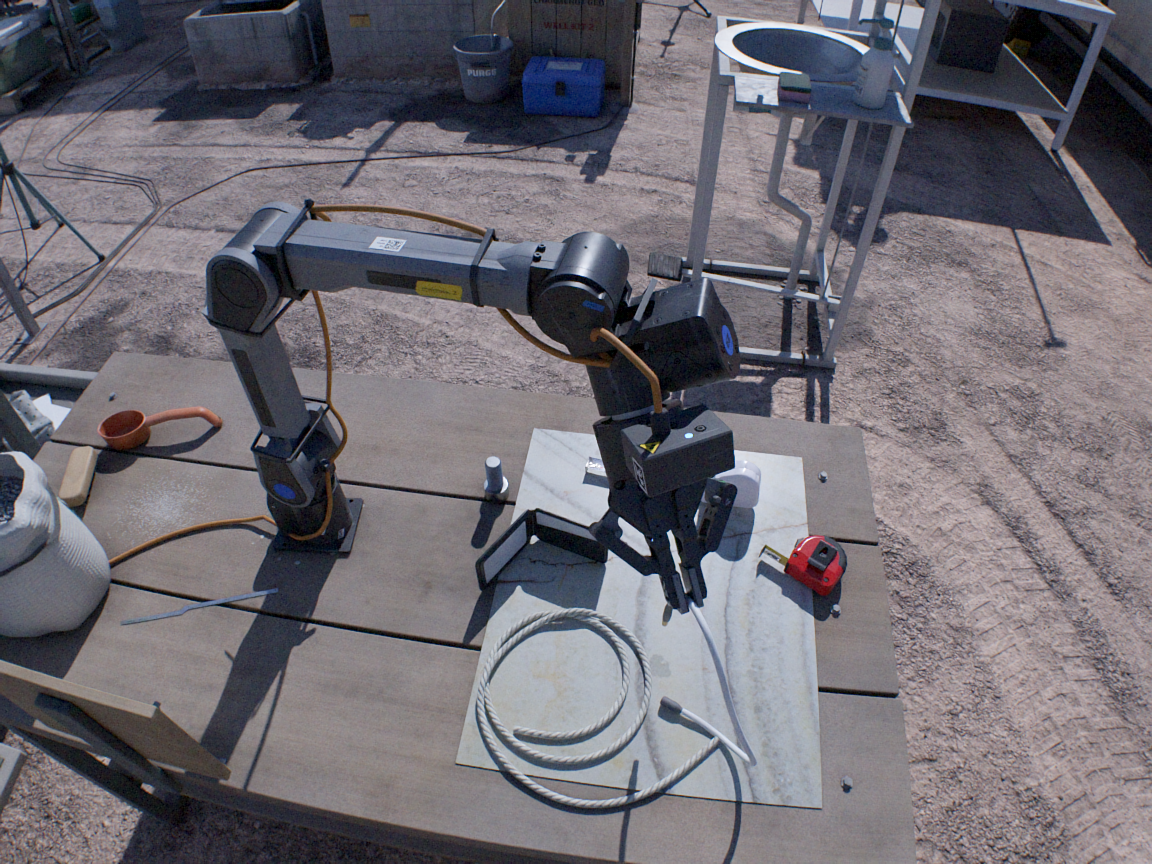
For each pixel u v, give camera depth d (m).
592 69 3.158
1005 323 2.297
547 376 2.080
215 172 2.942
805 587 0.836
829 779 0.687
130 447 0.959
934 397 2.049
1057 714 1.403
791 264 2.258
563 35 3.295
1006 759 1.345
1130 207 2.935
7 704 0.705
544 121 3.222
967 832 1.252
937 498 1.800
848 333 2.234
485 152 2.997
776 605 0.821
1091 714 1.398
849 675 0.763
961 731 1.391
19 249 2.590
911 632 1.548
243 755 0.692
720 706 0.740
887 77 1.386
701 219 1.820
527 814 0.666
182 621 0.791
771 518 0.903
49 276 2.449
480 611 0.814
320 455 0.785
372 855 1.232
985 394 2.063
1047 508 1.778
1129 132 3.575
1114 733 1.365
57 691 0.529
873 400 2.036
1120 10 2.938
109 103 3.598
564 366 2.109
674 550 0.870
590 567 0.853
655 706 0.740
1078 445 1.930
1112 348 2.232
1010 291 2.423
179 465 0.948
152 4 5.065
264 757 0.692
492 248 0.534
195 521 0.887
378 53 3.477
